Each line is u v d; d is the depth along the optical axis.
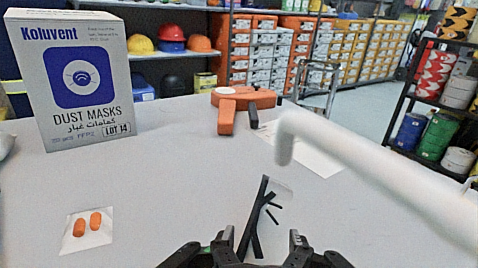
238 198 0.370
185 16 2.491
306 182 0.416
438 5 4.699
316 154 0.494
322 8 2.833
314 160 0.475
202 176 0.408
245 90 0.685
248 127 0.572
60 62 0.384
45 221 0.308
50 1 1.692
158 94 2.671
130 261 0.272
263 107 0.668
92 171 0.396
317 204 0.373
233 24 2.347
